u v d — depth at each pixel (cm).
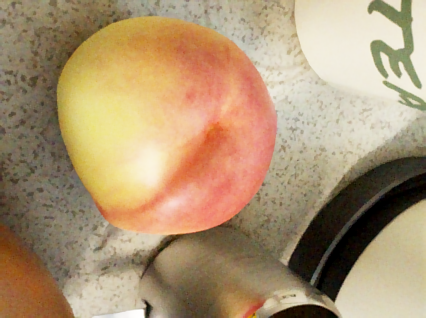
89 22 22.3
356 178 32.3
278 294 21.7
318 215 31.6
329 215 30.9
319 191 31.1
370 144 32.0
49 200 23.7
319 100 29.2
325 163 30.7
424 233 28.3
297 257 31.0
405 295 26.7
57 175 23.5
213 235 26.6
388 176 31.3
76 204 24.3
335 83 27.8
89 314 26.3
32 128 22.4
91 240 25.2
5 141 22.1
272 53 26.9
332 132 30.3
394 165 32.4
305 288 22.6
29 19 21.2
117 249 26.0
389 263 28.1
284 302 21.5
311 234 31.0
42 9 21.3
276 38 26.8
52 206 23.8
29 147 22.6
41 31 21.5
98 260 25.7
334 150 30.8
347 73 25.6
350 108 30.4
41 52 21.8
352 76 25.5
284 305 21.4
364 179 31.7
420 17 20.1
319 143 30.1
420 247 27.8
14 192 22.9
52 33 21.7
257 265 23.9
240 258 24.4
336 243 29.9
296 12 26.5
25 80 21.8
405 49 21.2
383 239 29.2
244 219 29.1
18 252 17.0
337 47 24.8
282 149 29.0
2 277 15.6
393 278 27.5
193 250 25.6
